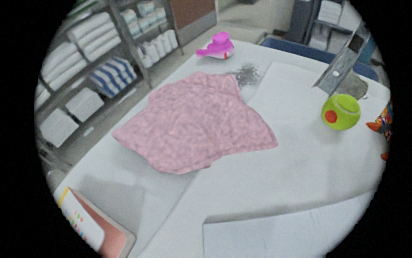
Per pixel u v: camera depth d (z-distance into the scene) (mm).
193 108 250
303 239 173
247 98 346
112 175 262
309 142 269
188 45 2308
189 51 2197
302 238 174
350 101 234
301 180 232
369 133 265
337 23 1451
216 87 357
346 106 234
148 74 1947
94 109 1393
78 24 1094
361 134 266
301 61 415
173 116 248
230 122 284
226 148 271
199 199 229
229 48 413
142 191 243
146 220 216
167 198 234
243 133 283
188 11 2058
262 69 404
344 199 206
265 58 433
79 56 1085
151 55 1742
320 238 170
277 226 187
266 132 282
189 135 234
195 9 2139
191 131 237
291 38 1822
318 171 237
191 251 188
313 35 1777
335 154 250
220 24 2683
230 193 231
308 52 882
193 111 249
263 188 231
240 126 286
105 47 1245
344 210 185
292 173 240
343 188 216
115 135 252
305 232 178
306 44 1796
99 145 303
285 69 395
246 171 249
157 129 244
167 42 1840
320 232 175
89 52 1149
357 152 247
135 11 1650
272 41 955
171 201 231
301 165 246
